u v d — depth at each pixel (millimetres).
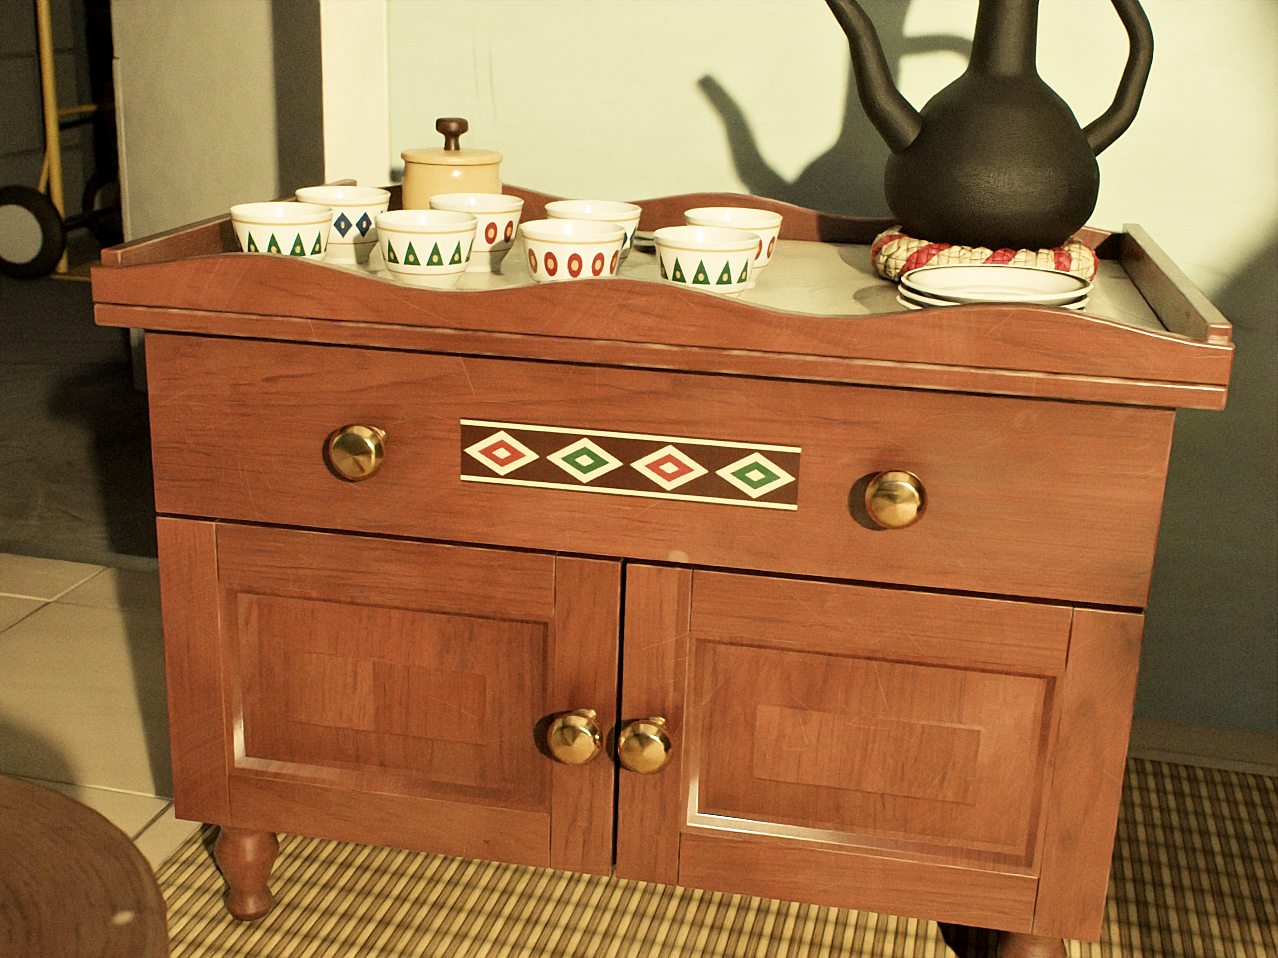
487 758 968
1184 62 1262
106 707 1378
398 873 1126
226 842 1042
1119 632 863
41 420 2257
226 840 1042
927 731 903
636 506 896
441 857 1149
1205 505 1360
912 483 830
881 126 1020
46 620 1559
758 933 1069
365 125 1432
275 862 1135
